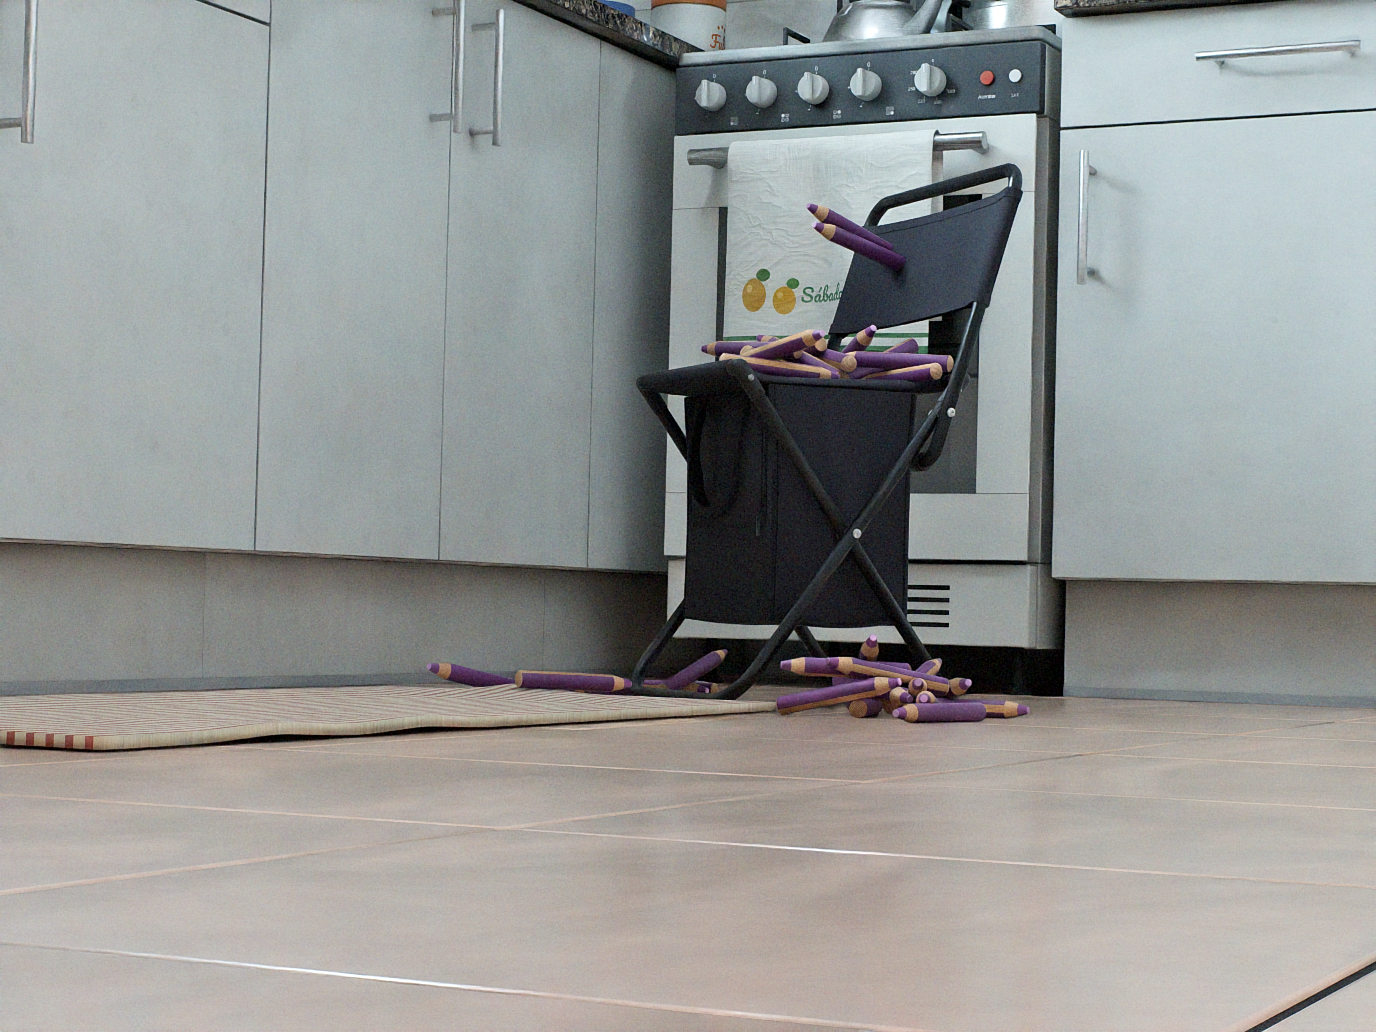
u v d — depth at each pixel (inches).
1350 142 125.51
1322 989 29.15
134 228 104.34
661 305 146.23
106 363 102.85
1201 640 130.34
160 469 105.96
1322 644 127.70
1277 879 40.75
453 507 126.40
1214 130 128.45
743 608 108.33
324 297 116.38
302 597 119.51
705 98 138.41
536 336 133.55
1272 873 41.68
